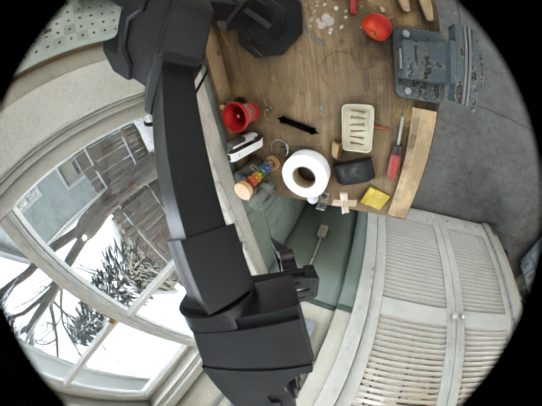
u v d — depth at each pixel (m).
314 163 0.441
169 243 0.067
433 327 0.417
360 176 0.402
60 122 0.120
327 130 0.406
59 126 0.121
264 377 0.057
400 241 0.915
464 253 0.589
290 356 0.057
